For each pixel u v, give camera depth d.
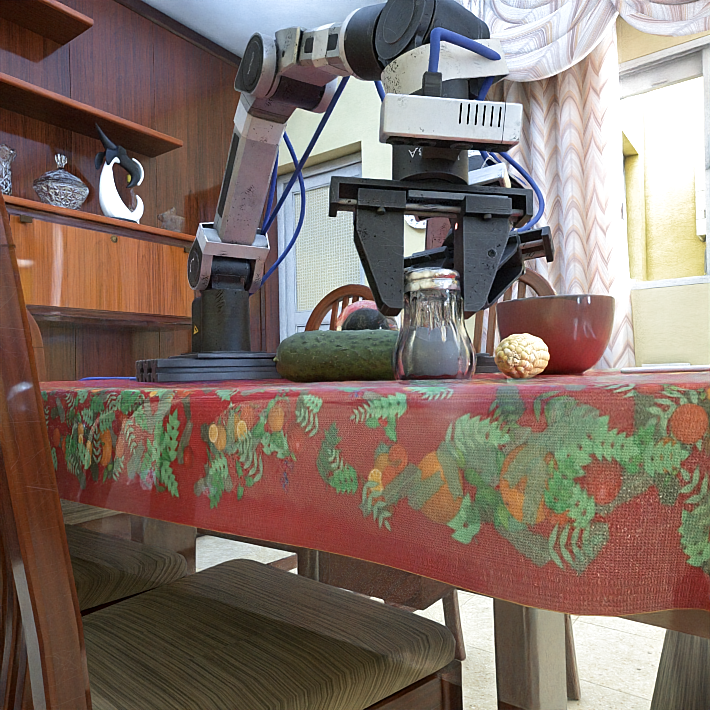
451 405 0.281
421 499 0.287
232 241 0.787
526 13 2.421
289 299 3.733
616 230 2.363
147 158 3.018
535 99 2.514
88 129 2.683
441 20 0.423
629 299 2.387
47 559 0.398
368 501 0.310
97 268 2.423
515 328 0.817
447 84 0.417
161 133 2.792
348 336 0.501
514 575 0.250
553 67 2.332
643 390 0.234
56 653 0.401
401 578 0.434
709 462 0.223
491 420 0.266
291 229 3.724
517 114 0.373
